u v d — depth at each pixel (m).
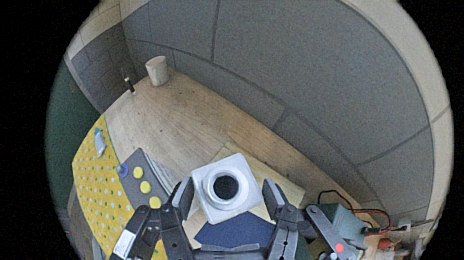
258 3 0.101
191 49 0.258
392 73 0.058
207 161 0.259
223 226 0.204
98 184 0.124
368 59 0.079
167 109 0.288
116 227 0.105
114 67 0.512
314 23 0.093
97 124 0.179
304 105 0.222
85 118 0.418
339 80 0.140
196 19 0.165
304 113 0.237
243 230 0.209
